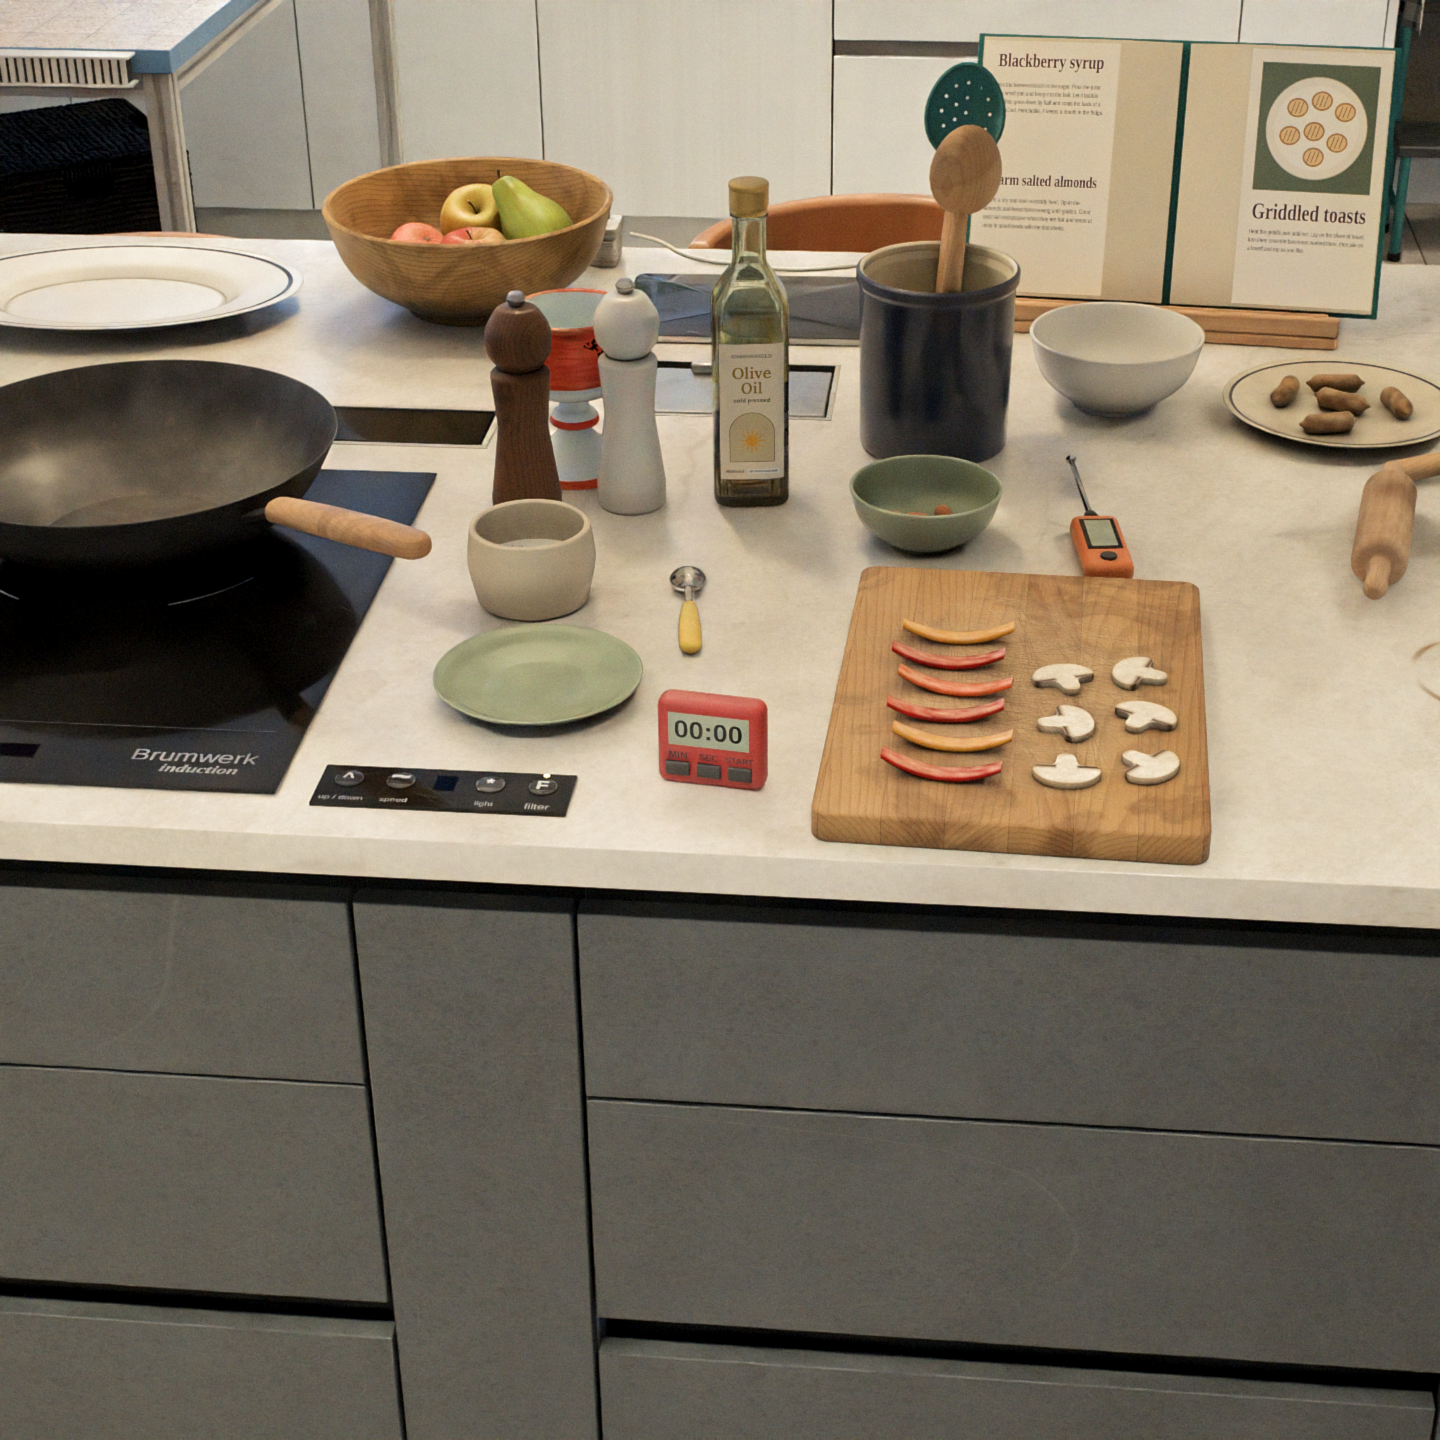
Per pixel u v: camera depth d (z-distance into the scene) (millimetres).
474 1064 1700
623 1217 1752
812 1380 1808
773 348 1956
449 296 2324
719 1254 1759
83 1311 1863
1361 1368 1807
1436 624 1830
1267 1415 1777
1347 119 2321
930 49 5035
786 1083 1679
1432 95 5514
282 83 5168
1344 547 1946
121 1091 1746
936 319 2017
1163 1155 1674
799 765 1666
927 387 2048
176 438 2071
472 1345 1828
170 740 1699
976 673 1728
